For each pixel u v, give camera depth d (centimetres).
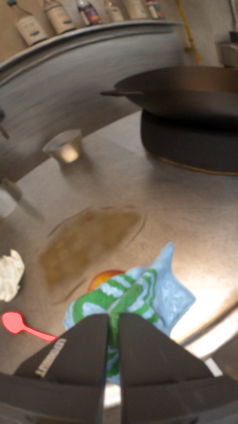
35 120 50.1
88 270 25.1
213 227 20.7
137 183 30.5
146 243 23.7
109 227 27.6
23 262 31.5
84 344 7.2
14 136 51.2
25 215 39.8
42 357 6.0
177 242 21.9
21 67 32.3
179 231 22.6
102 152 41.8
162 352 6.1
